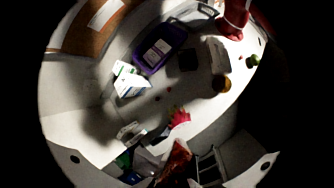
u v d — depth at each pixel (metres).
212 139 1.163
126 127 0.368
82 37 0.117
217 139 1.131
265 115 0.689
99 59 0.262
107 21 0.151
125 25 0.234
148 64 0.415
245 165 0.320
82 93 0.298
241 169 0.324
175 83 0.383
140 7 0.180
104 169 0.962
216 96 0.328
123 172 1.279
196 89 0.356
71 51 0.109
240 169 0.338
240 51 0.254
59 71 0.094
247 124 0.907
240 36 0.225
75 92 0.243
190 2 0.244
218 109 0.328
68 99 0.208
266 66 0.553
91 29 0.125
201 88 0.348
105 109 0.543
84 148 0.208
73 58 0.135
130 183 0.778
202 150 1.228
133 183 0.869
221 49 0.237
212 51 0.268
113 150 0.363
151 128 0.445
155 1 0.188
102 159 0.256
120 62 0.305
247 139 0.635
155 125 0.435
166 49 0.350
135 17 0.227
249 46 0.219
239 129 0.970
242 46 0.242
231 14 0.124
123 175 1.084
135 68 0.395
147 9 0.217
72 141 0.160
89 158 0.191
